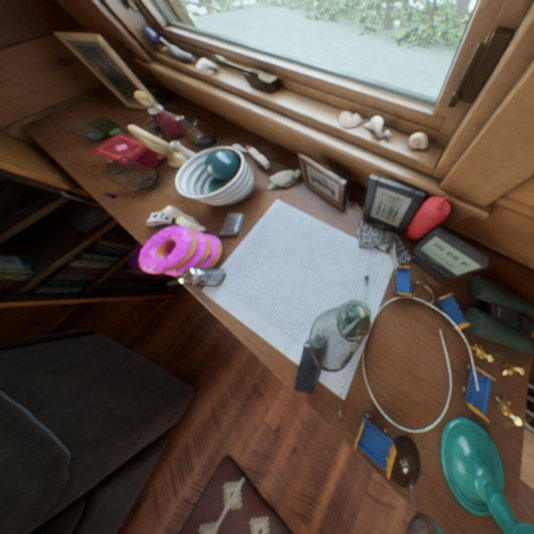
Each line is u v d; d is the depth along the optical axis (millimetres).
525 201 283
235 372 1016
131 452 684
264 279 419
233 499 798
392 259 431
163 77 667
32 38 679
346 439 295
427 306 387
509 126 197
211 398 965
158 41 566
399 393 321
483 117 221
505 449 287
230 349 1068
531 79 159
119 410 713
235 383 993
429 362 341
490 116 216
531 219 308
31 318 989
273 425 912
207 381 999
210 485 819
